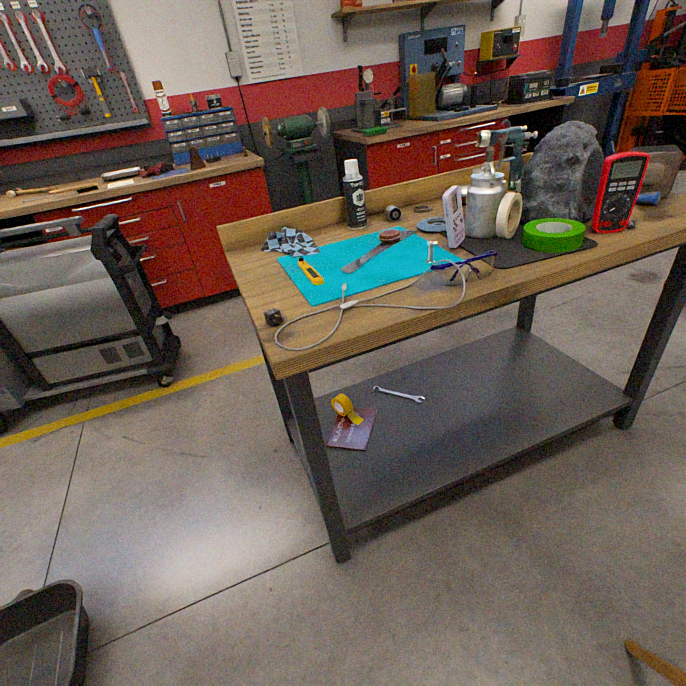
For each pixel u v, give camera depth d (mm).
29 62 2367
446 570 1209
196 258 2684
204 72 2719
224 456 1702
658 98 3862
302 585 1225
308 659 1066
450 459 1337
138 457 1758
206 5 2554
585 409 1441
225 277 2824
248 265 1132
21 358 1911
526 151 3433
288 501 1479
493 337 1874
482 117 2892
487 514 1340
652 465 1412
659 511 1276
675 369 1788
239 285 1025
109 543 1426
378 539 1316
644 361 1365
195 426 1879
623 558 1175
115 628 1190
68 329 1891
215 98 2670
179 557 1349
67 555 1408
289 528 1389
